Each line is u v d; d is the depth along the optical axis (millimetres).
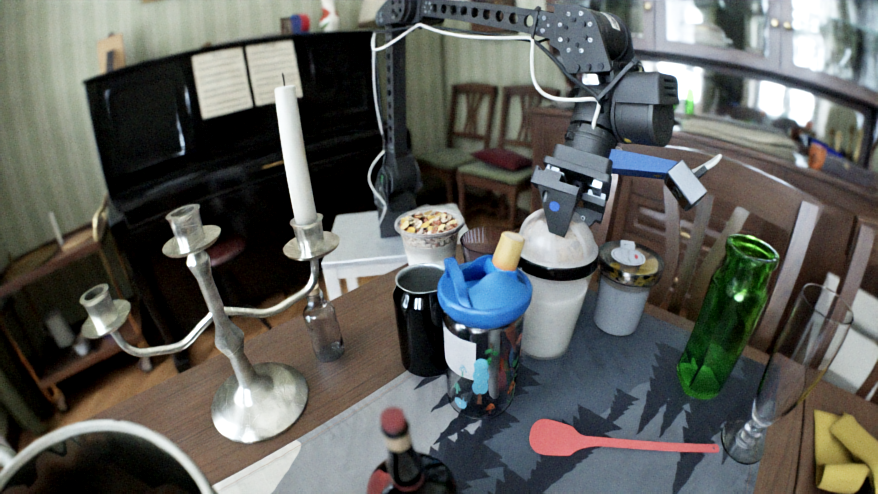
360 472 297
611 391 356
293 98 281
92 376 1273
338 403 373
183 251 258
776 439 240
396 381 400
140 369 1362
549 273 343
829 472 157
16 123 884
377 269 844
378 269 845
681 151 517
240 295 1711
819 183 806
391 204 884
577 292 376
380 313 516
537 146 1776
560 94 2011
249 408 340
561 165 334
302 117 1655
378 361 431
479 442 322
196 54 1203
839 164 744
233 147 1470
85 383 1223
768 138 977
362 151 1681
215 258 1315
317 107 1683
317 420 352
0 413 752
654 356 391
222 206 1304
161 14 1247
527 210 2538
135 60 1251
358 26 2032
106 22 1060
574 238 346
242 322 1707
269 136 1573
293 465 300
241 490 269
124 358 1417
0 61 700
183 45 1397
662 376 361
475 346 292
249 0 1531
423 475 204
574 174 341
